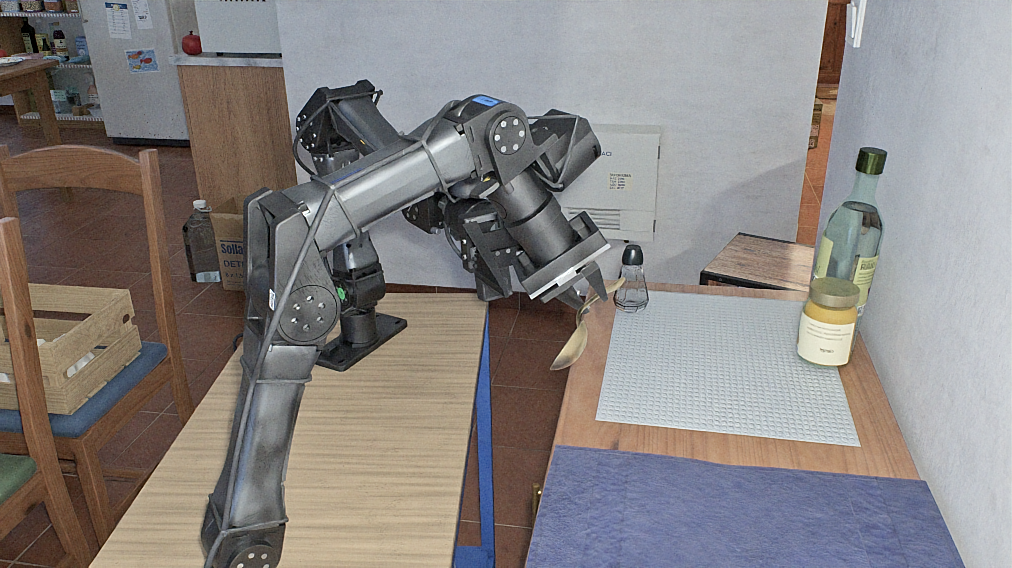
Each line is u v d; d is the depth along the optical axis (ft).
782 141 9.269
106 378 6.306
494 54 9.459
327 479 3.634
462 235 3.377
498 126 2.598
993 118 2.818
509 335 10.088
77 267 12.187
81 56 19.212
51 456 5.720
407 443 3.864
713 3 8.815
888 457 3.261
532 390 8.957
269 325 2.310
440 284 10.806
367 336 4.642
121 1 16.869
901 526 2.889
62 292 6.622
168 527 3.371
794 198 9.505
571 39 9.235
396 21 9.509
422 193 2.580
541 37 9.285
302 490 3.569
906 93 3.854
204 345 9.982
